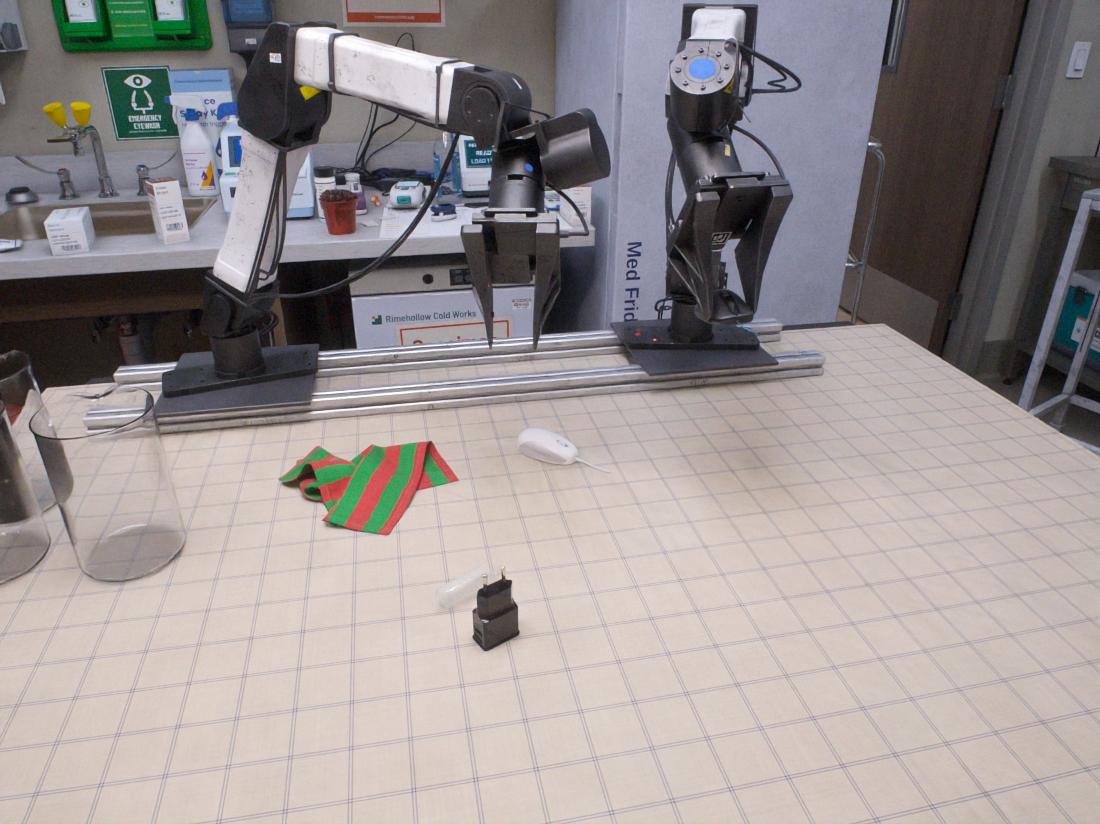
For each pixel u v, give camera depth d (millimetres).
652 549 761
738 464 906
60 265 1510
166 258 1547
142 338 1989
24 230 1928
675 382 1086
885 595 700
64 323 2254
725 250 1773
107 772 528
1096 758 540
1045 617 672
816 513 817
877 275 3449
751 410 1031
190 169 1971
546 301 779
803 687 603
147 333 2059
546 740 558
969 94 2794
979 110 2754
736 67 700
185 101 1911
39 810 500
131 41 1945
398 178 2070
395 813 505
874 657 631
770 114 1649
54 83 1974
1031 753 545
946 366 1165
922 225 3122
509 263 762
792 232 1787
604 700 592
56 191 2072
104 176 1991
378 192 2050
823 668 621
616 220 1694
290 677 610
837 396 1070
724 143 723
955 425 995
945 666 622
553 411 1026
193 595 695
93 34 1881
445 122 761
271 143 822
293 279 1916
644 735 563
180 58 2011
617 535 782
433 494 847
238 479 871
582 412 1023
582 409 1031
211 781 524
